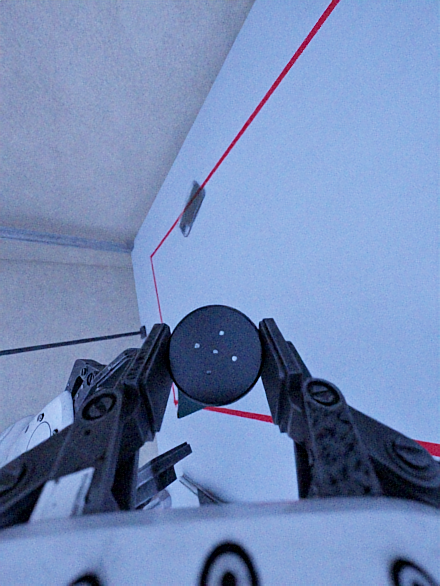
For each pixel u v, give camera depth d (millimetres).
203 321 90
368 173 260
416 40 224
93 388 146
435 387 220
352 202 275
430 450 225
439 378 218
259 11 385
